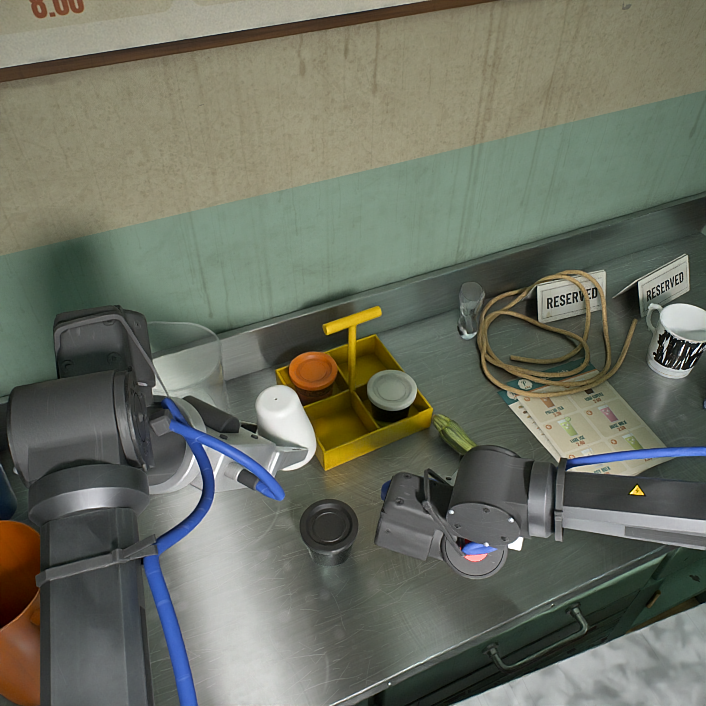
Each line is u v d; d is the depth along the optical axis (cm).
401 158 91.4
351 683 73.1
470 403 100.9
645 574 94.8
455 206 101.7
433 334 111.3
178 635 28.9
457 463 93.3
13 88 66.1
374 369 105.1
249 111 77.8
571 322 113.4
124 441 33.3
